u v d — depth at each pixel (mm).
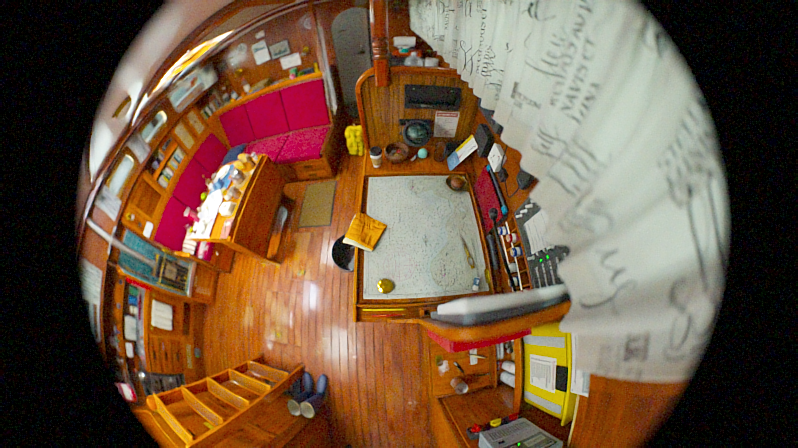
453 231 796
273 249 1697
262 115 1658
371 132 938
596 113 81
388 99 762
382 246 764
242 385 684
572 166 143
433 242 773
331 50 1439
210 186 1114
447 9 333
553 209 198
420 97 751
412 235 787
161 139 645
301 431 589
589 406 78
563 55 97
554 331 447
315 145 1760
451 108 779
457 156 915
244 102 1499
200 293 1157
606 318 82
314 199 1963
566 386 290
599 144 101
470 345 294
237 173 1092
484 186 788
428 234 789
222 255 1425
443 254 750
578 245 165
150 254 692
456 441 383
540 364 462
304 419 732
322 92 1623
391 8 1042
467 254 745
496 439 276
